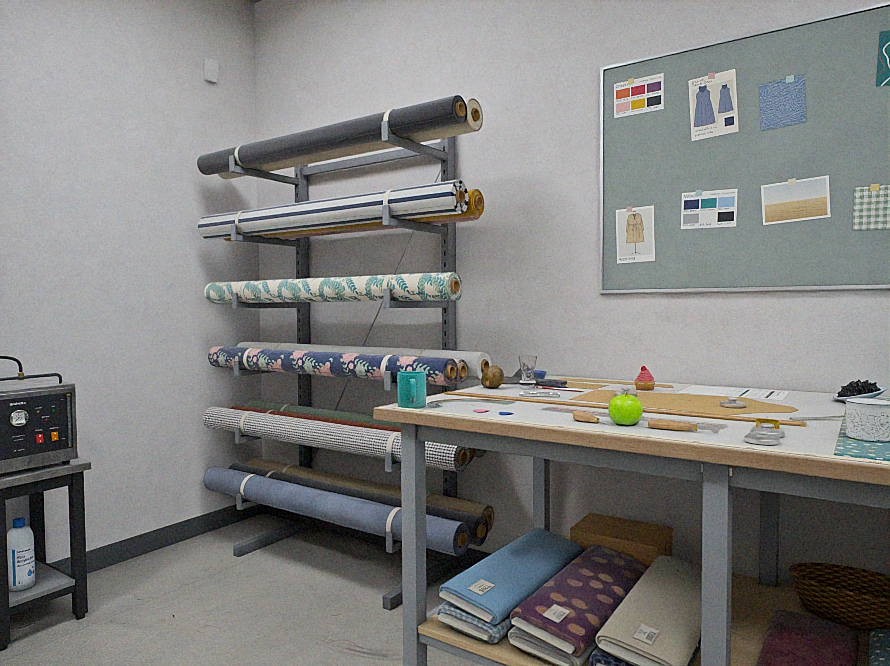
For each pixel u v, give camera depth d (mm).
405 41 2875
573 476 2486
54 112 2631
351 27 3059
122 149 2871
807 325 2006
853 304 1934
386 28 2936
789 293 2031
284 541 3137
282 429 2783
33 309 2579
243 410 3144
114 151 2841
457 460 2286
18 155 2524
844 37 1910
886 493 1132
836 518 1981
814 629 1642
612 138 2331
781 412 1610
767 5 2035
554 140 2476
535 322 2554
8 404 2158
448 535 2293
